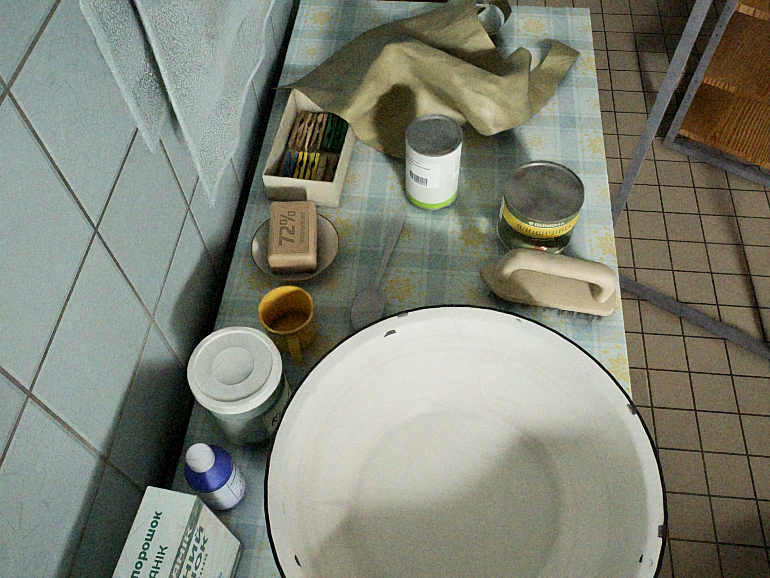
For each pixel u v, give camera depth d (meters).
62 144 0.508
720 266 1.793
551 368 0.697
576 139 0.982
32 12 0.461
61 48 0.498
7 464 0.466
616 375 0.778
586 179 0.940
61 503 0.540
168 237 0.720
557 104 1.022
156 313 0.702
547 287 0.803
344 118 0.922
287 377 0.786
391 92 0.974
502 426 0.746
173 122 0.713
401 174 0.953
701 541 1.419
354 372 0.700
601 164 0.955
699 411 1.575
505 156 0.967
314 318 0.828
